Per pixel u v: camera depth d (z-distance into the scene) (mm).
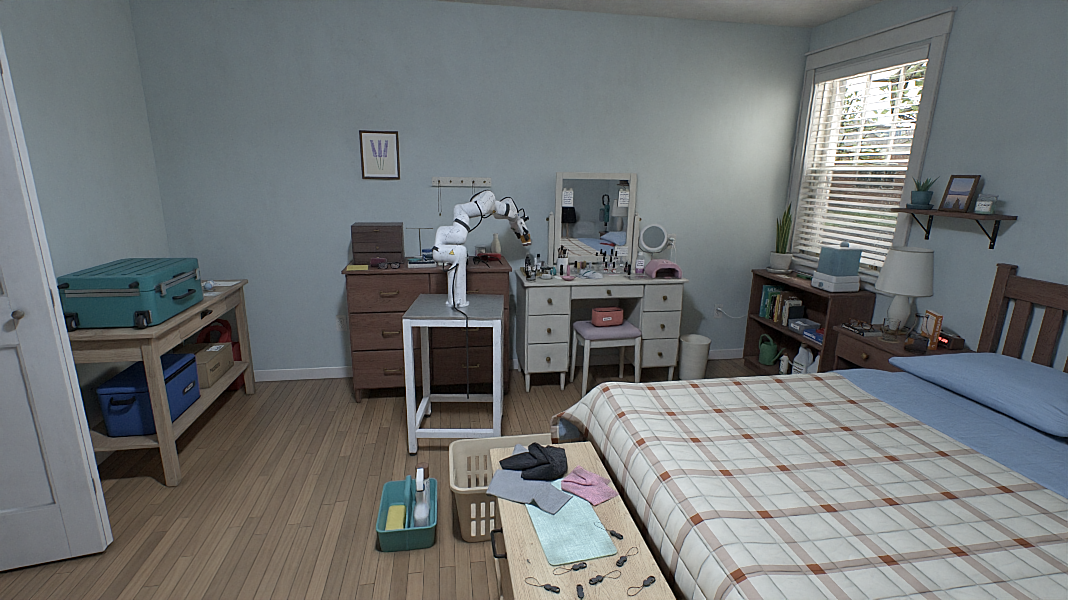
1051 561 1184
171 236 3199
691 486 1412
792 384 2127
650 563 1322
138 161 2915
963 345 2504
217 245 3257
